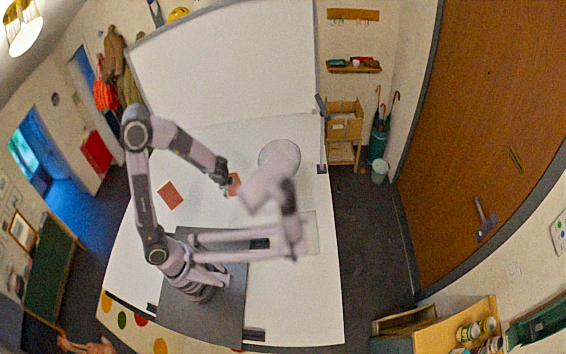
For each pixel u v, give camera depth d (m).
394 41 1.505
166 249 0.505
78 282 1.394
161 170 1.304
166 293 0.715
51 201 2.552
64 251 1.291
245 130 1.447
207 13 0.988
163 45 1.081
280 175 0.272
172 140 0.409
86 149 2.026
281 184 0.251
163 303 0.683
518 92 0.361
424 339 0.497
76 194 2.558
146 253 0.454
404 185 1.633
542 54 0.184
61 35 1.015
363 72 1.756
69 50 1.247
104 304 1.306
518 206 0.387
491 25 0.430
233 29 1.074
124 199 2.322
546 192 0.228
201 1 1.173
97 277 1.511
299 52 1.186
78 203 2.379
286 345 0.619
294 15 1.029
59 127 1.530
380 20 1.402
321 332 0.637
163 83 1.277
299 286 0.766
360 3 1.334
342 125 1.786
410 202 1.507
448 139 0.948
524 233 0.333
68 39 1.134
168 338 1.226
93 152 2.168
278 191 0.248
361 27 1.472
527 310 0.210
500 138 0.507
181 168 1.287
